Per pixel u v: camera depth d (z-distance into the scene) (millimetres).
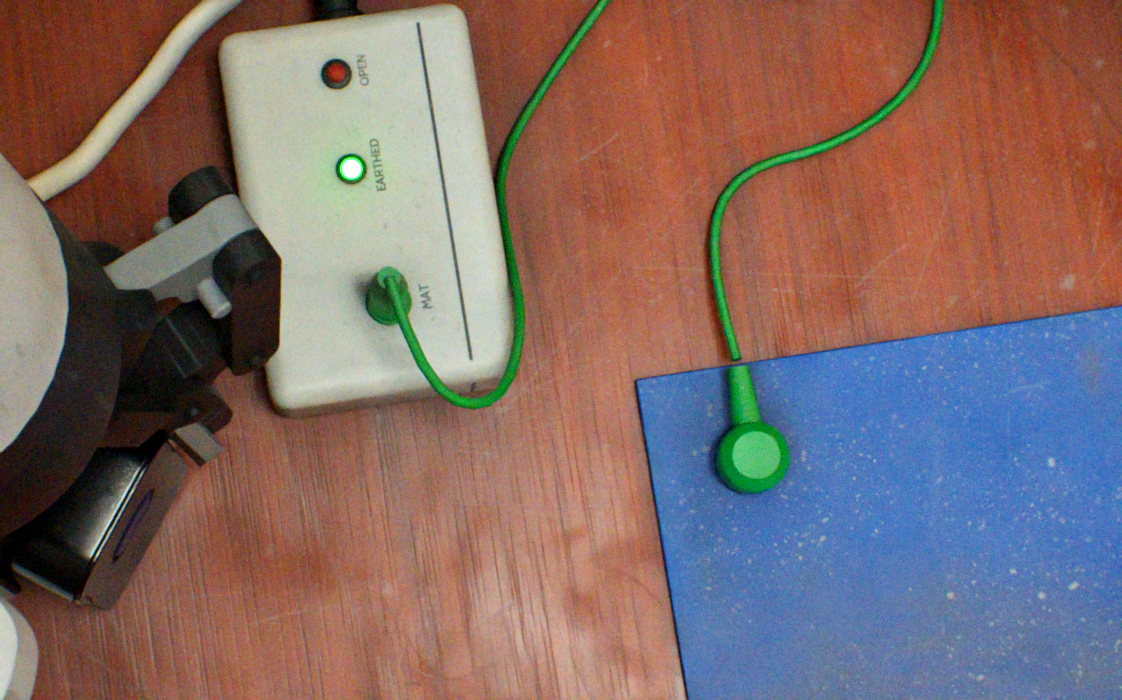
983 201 826
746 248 821
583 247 819
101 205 813
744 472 794
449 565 806
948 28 832
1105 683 809
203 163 816
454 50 790
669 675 806
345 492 807
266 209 782
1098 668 809
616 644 806
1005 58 832
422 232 784
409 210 784
